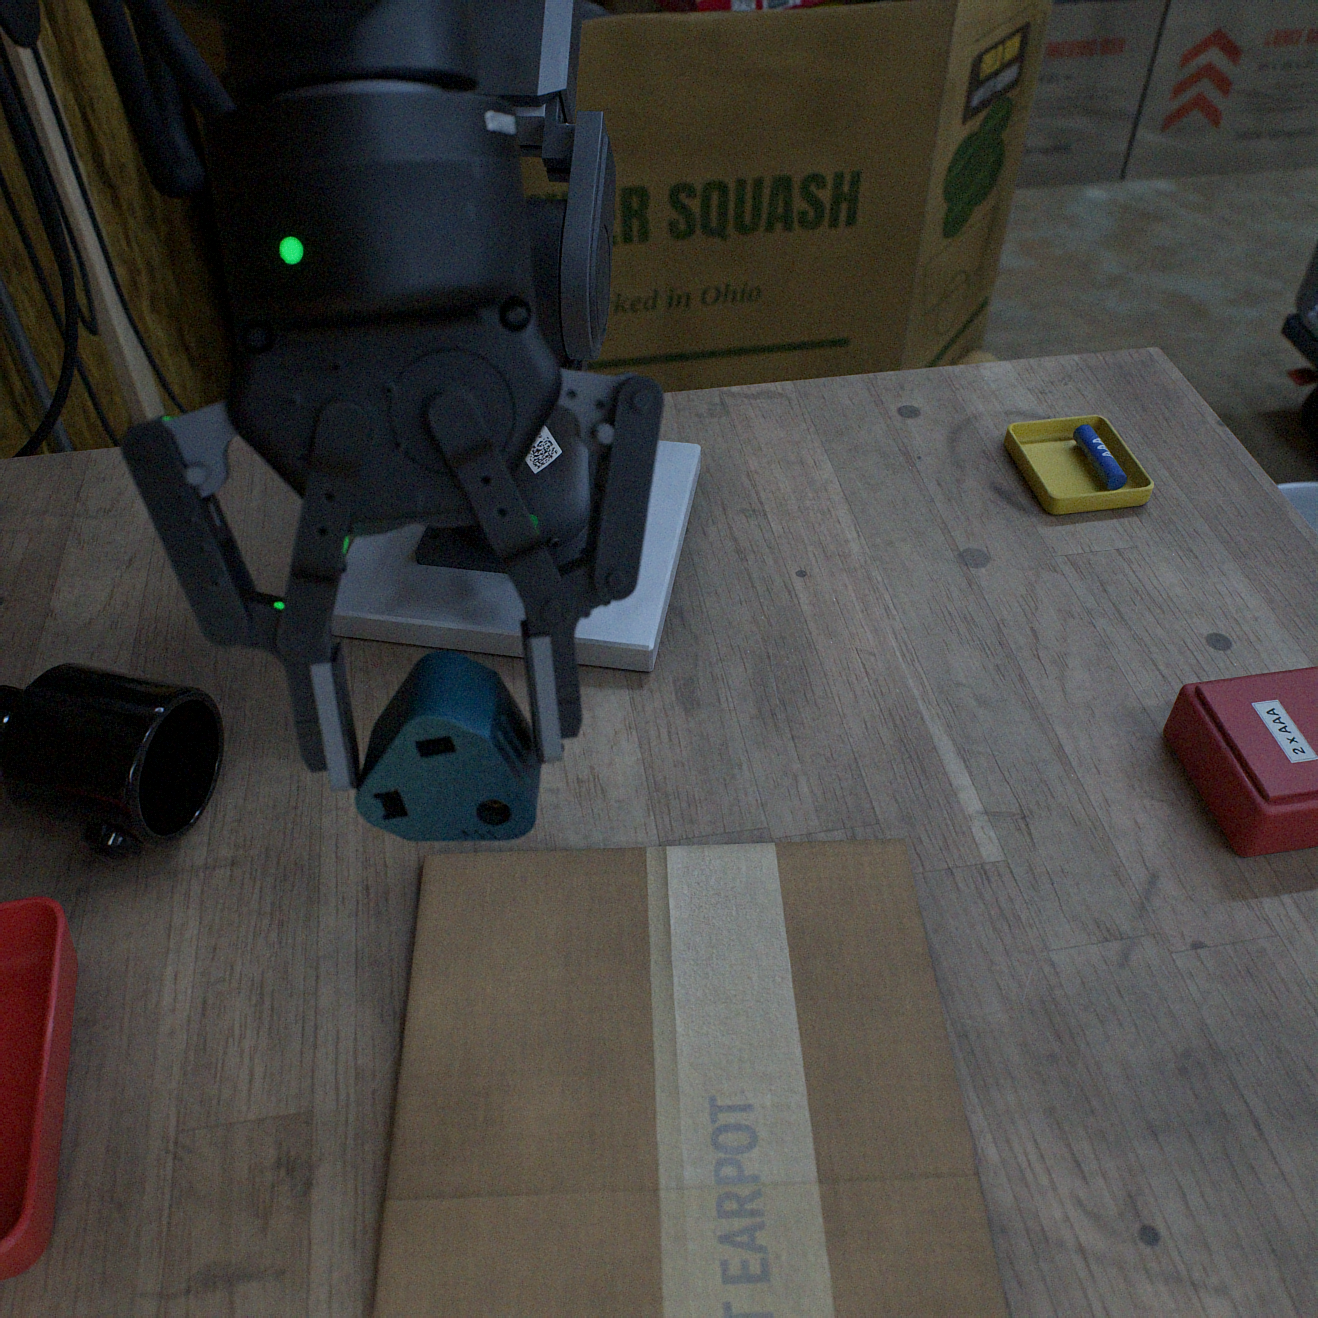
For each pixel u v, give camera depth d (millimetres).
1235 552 576
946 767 484
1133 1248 355
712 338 1712
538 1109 381
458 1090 386
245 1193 367
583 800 473
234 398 299
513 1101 383
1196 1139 378
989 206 1823
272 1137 379
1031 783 478
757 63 1456
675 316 1678
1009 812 468
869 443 637
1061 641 534
